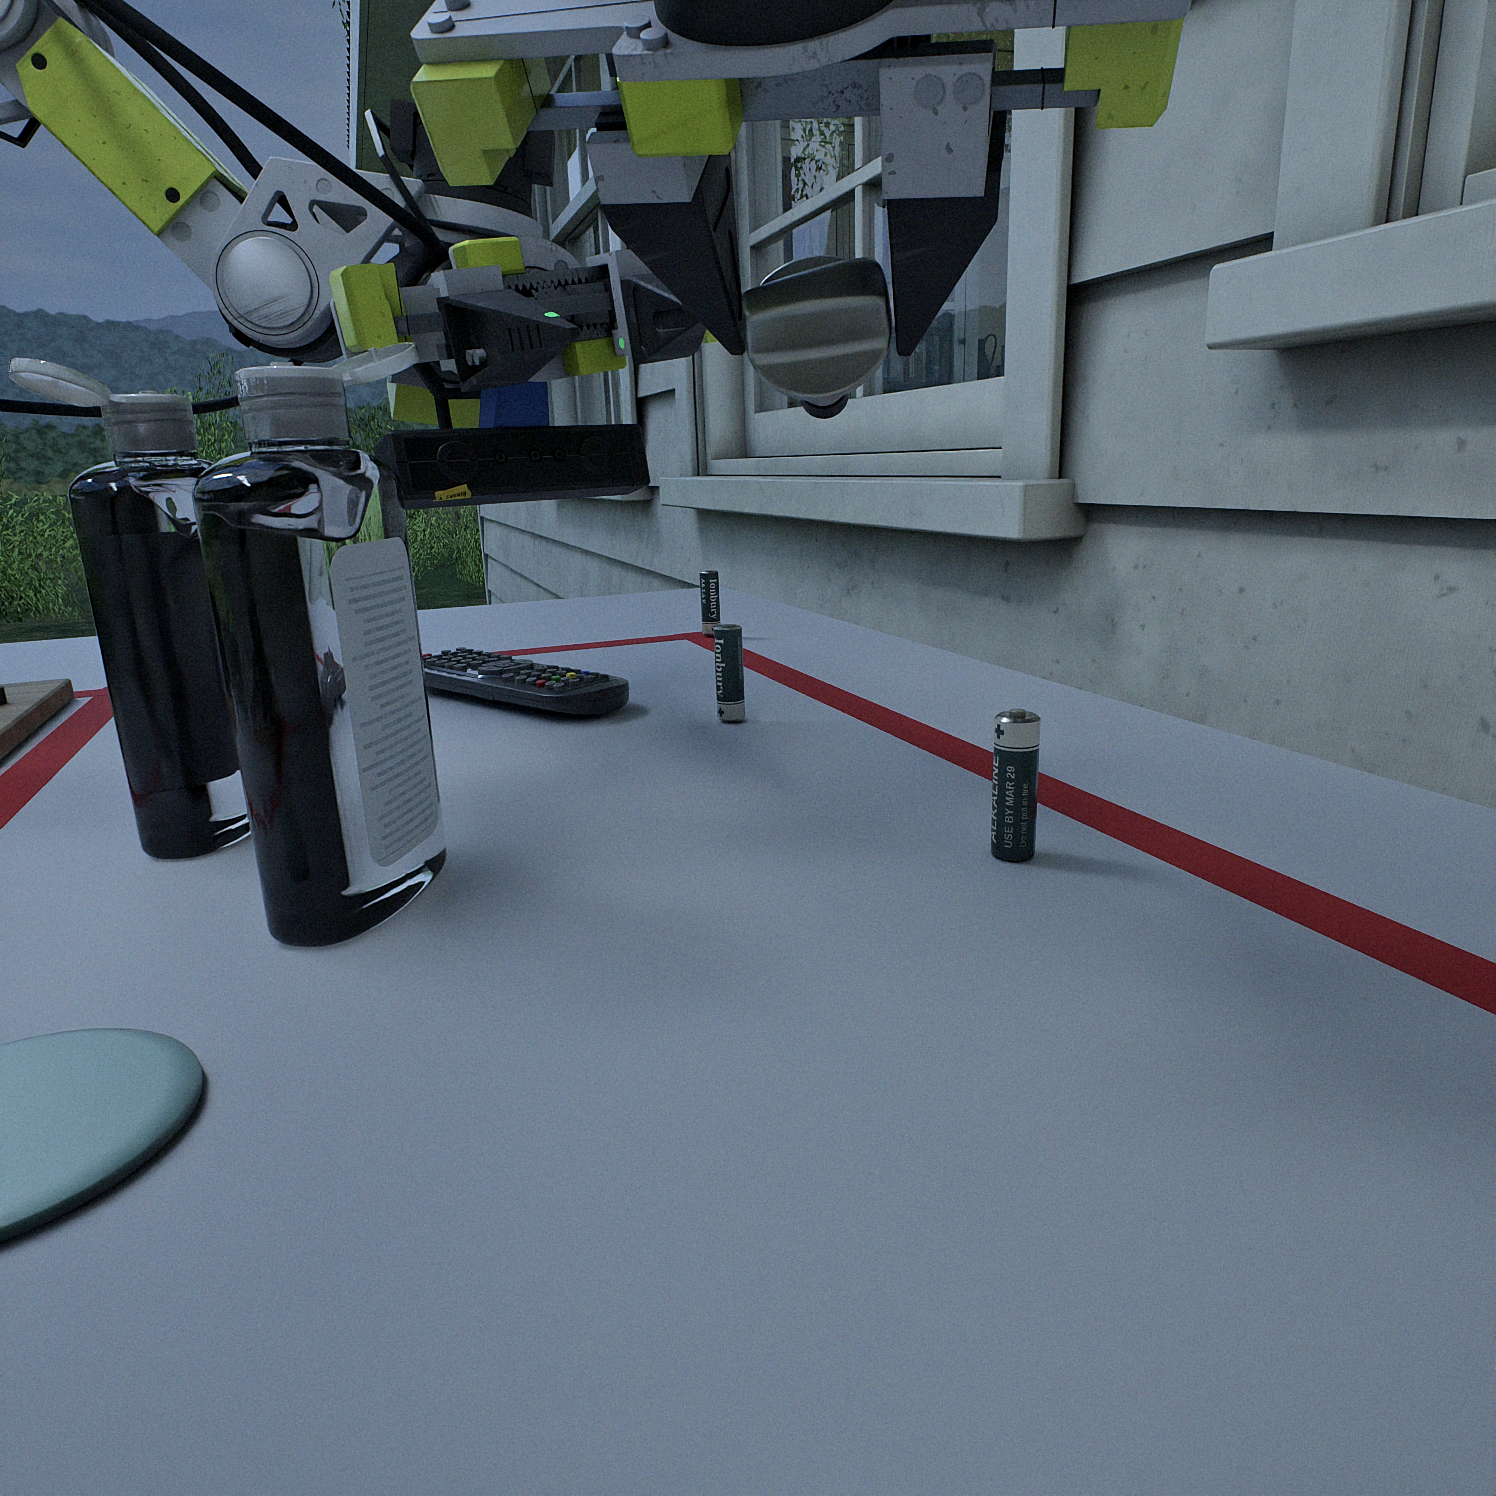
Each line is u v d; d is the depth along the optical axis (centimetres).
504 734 52.8
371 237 45.0
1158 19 19.8
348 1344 16.1
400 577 31.2
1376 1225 17.8
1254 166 65.3
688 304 28.6
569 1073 23.1
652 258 27.0
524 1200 19.2
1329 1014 24.4
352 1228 18.6
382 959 28.8
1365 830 35.8
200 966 28.8
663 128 21.8
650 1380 15.3
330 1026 25.4
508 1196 19.3
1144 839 35.7
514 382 39.9
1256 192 65.2
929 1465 13.9
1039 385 84.8
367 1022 25.6
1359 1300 16.3
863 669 65.7
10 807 43.5
